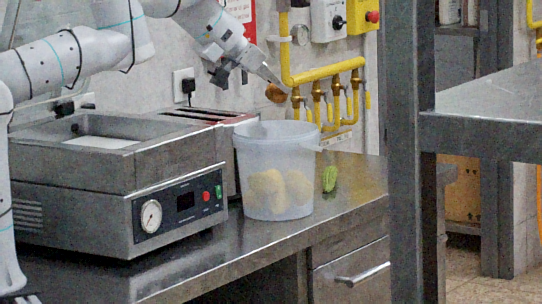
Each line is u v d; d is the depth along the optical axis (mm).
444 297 4143
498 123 1067
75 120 3630
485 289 5818
